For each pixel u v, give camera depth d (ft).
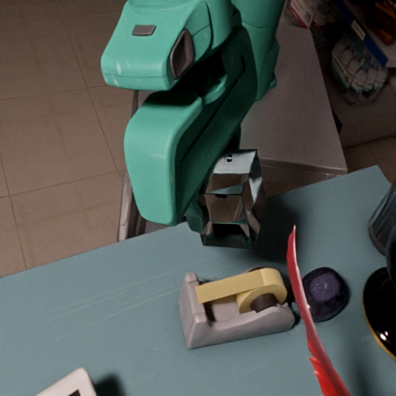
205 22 1.332
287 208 2.626
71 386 1.650
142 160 1.377
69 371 1.921
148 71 1.245
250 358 2.115
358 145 7.872
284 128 3.496
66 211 5.990
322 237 2.571
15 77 7.001
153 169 1.367
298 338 2.219
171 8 1.307
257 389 2.049
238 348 2.127
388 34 6.888
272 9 3.180
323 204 2.701
